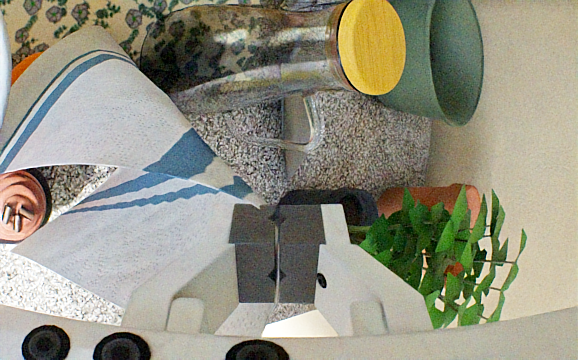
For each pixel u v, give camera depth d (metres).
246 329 0.099
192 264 0.078
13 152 0.162
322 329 0.950
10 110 0.209
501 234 0.656
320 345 0.053
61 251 0.198
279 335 1.056
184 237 0.144
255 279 0.090
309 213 0.095
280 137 0.483
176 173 0.109
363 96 0.580
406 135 0.676
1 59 0.157
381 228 0.402
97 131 0.143
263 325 0.093
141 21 0.345
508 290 0.639
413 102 0.549
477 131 0.693
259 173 0.469
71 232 0.218
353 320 0.065
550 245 0.587
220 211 0.095
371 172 0.619
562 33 0.561
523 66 0.622
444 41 0.643
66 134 0.150
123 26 0.334
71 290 0.331
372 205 0.480
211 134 0.418
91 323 0.054
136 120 0.146
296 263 0.088
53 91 0.195
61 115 0.167
